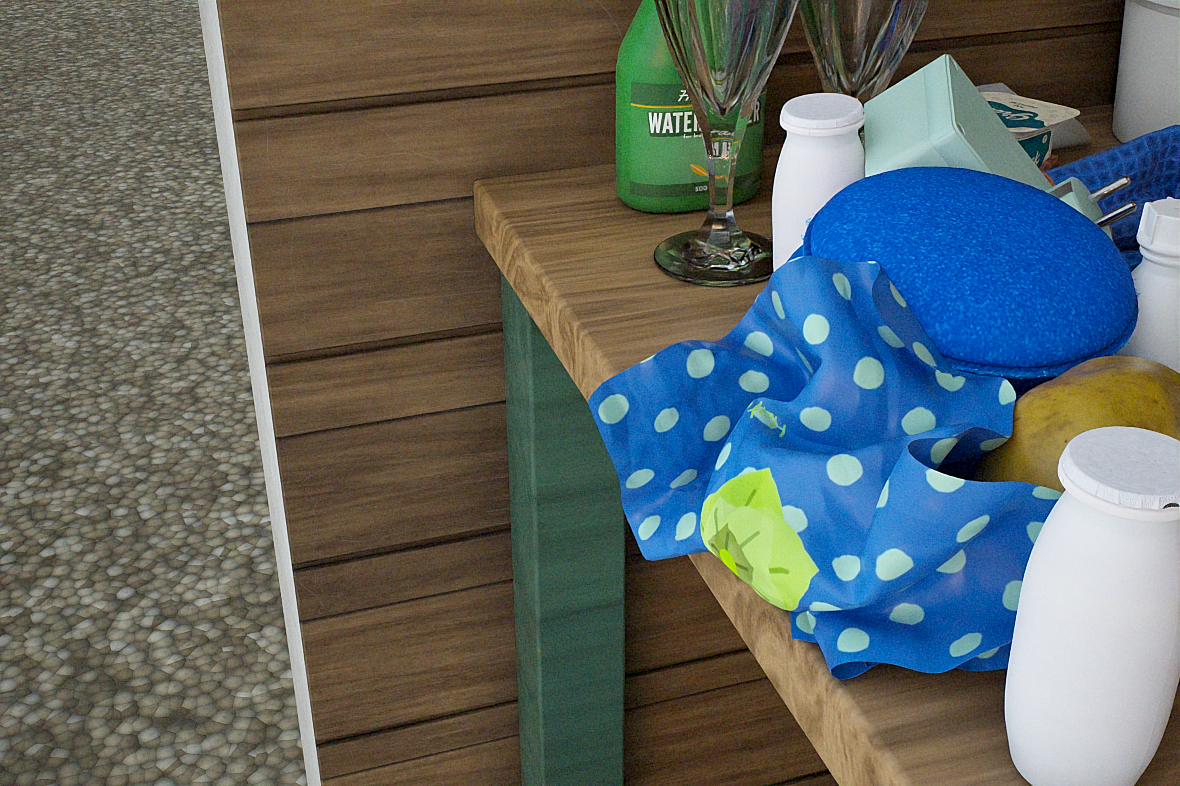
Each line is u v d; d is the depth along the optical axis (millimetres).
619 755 971
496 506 936
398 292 842
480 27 783
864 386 471
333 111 781
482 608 971
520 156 826
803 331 478
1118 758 378
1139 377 453
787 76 857
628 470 509
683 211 774
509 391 863
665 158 756
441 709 1001
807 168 604
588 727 949
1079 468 354
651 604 1018
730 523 458
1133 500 344
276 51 754
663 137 750
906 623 446
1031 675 380
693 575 1018
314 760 1045
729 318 663
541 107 816
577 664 920
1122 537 352
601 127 834
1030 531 430
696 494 523
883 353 477
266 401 891
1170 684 371
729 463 476
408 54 777
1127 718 371
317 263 817
